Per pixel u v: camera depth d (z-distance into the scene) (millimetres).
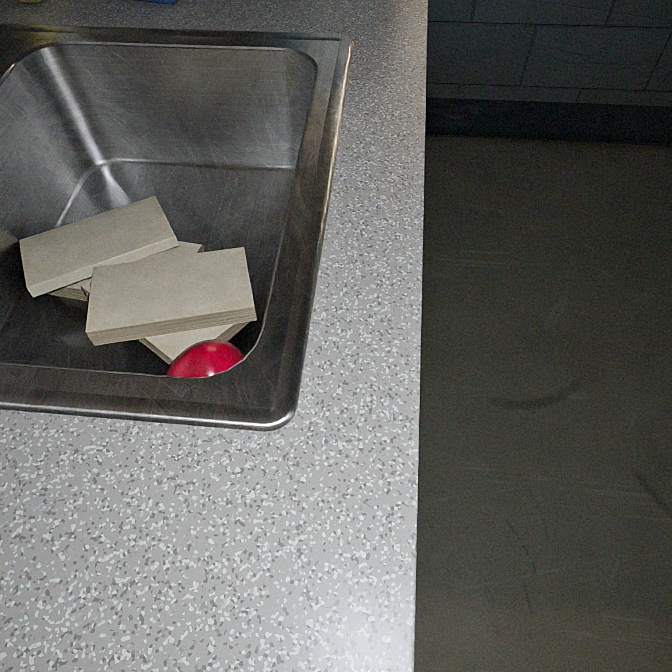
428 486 1287
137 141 793
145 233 664
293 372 414
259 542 350
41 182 717
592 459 1313
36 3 747
